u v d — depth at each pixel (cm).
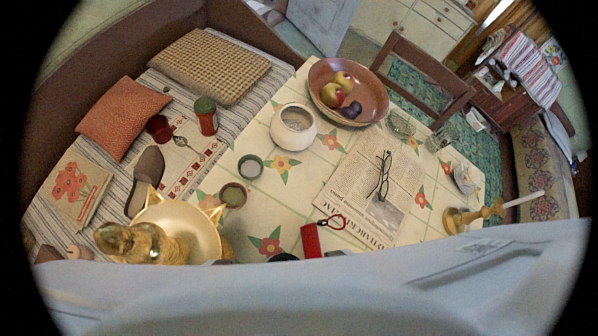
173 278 5.3
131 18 59.9
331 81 56.1
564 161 164.5
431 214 53.2
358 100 59.8
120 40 62.0
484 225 158.3
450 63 222.7
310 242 42.9
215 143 77.2
